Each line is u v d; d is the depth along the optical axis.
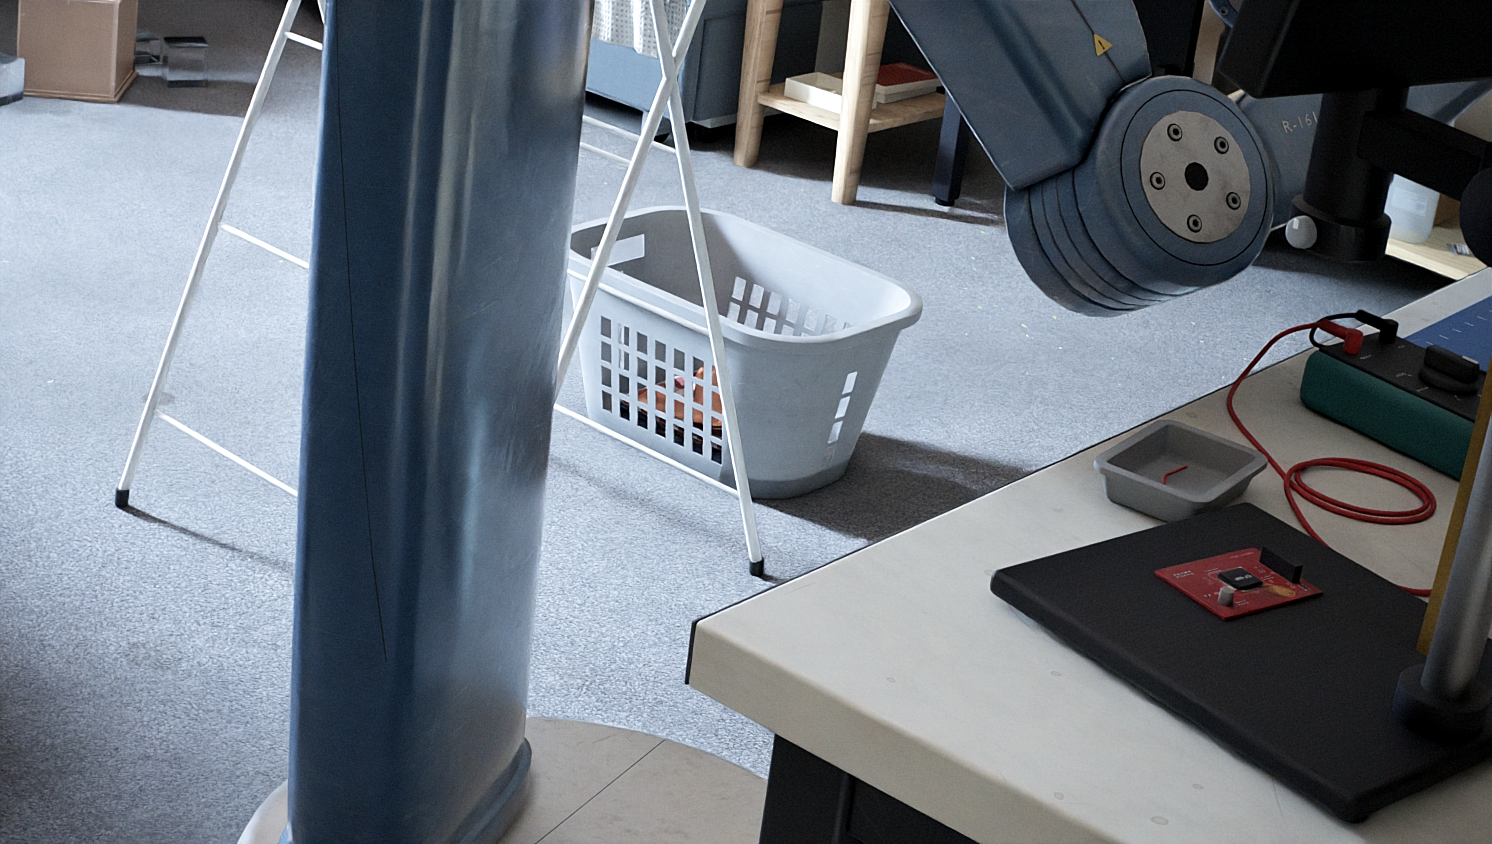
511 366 1.690
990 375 3.717
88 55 4.454
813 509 3.193
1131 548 1.048
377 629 1.655
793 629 0.976
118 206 3.954
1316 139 0.923
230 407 3.262
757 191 4.424
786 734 0.953
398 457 1.603
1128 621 0.982
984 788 0.891
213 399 3.279
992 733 0.917
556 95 1.647
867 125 4.371
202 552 2.863
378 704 1.680
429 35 1.486
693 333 3.130
